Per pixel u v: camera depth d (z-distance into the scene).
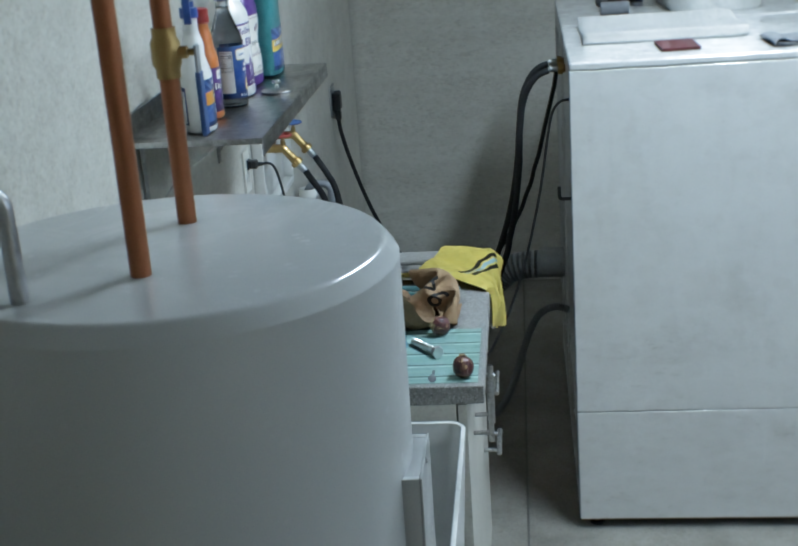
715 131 3.425
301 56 4.418
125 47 2.481
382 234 1.457
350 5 5.670
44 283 1.353
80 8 2.243
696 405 3.669
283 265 1.363
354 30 5.702
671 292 3.571
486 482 3.354
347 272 1.333
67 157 2.147
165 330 1.225
